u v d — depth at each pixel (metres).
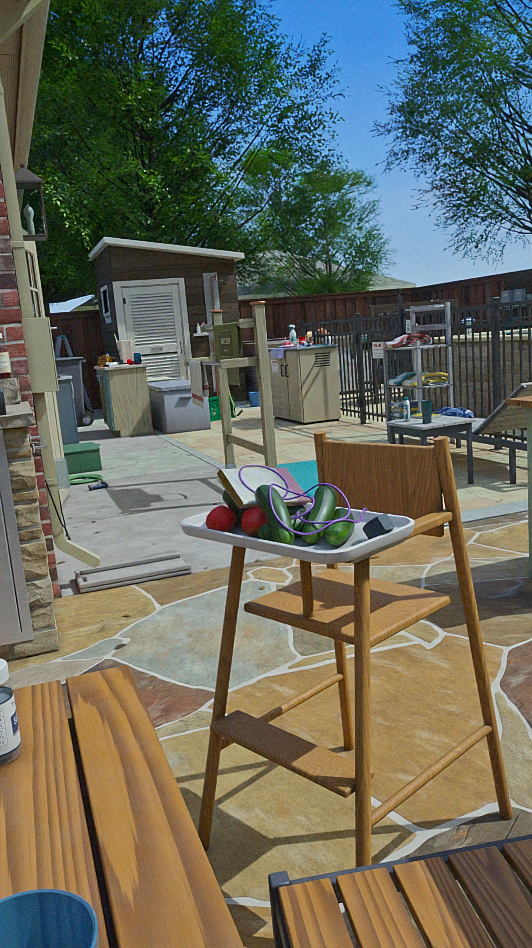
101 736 0.841
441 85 15.044
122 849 0.650
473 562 3.616
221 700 1.699
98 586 3.665
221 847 1.752
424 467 1.617
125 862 0.634
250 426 9.609
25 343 3.439
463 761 2.009
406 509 1.673
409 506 1.666
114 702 0.919
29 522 2.859
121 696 0.933
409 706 2.319
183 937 0.549
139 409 9.600
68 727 0.869
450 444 6.984
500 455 6.244
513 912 0.929
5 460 2.788
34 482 2.840
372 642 1.453
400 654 2.686
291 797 1.917
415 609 1.577
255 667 2.680
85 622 3.260
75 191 12.788
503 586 3.267
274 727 1.646
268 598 1.716
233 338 5.311
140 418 9.621
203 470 6.738
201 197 13.770
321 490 1.478
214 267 12.350
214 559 4.018
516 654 2.610
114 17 13.138
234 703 2.431
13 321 3.362
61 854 0.650
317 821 1.816
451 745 2.089
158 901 0.586
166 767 0.769
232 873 1.664
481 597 3.162
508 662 2.555
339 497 1.811
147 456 7.847
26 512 2.845
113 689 0.954
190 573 3.823
